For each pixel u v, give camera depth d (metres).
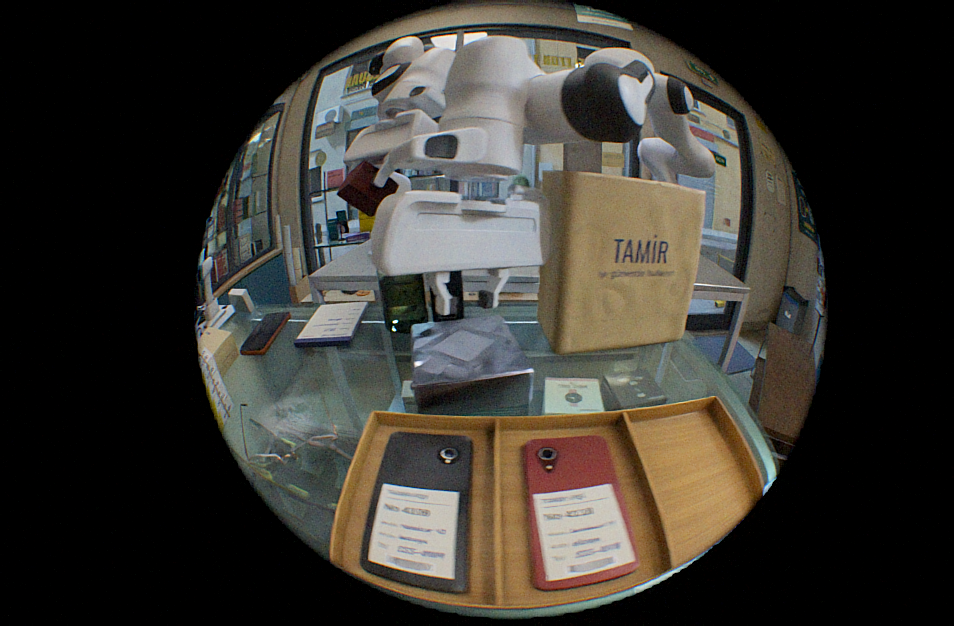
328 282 0.746
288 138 1.541
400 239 0.252
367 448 0.245
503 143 0.258
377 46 1.321
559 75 0.251
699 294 0.717
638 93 0.237
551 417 0.279
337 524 0.149
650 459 0.242
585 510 0.190
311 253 2.046
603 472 0.225
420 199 0.245
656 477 0.221
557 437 0.277
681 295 0.406
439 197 0.254
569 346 0.408
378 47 1.330
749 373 1.783
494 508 0.205
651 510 0.184
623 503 0.192
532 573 0.145
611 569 0.133
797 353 1.180
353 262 0.840
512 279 0.724
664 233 0.362
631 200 0.338
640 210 0.345
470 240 0.298
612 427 0.285
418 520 0.178
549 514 0.189
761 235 1.966
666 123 0.601
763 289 2.187
